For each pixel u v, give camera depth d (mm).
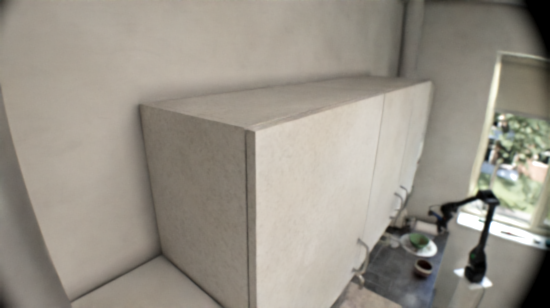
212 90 697
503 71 1579
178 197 533
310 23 969
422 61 1858
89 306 507
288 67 925
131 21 504
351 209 725
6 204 239
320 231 589
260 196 385
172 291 561
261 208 394
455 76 1739
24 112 401
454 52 1704
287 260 497
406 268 1662
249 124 373
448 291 2101
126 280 583
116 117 526
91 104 484
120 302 524
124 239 595
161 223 627
